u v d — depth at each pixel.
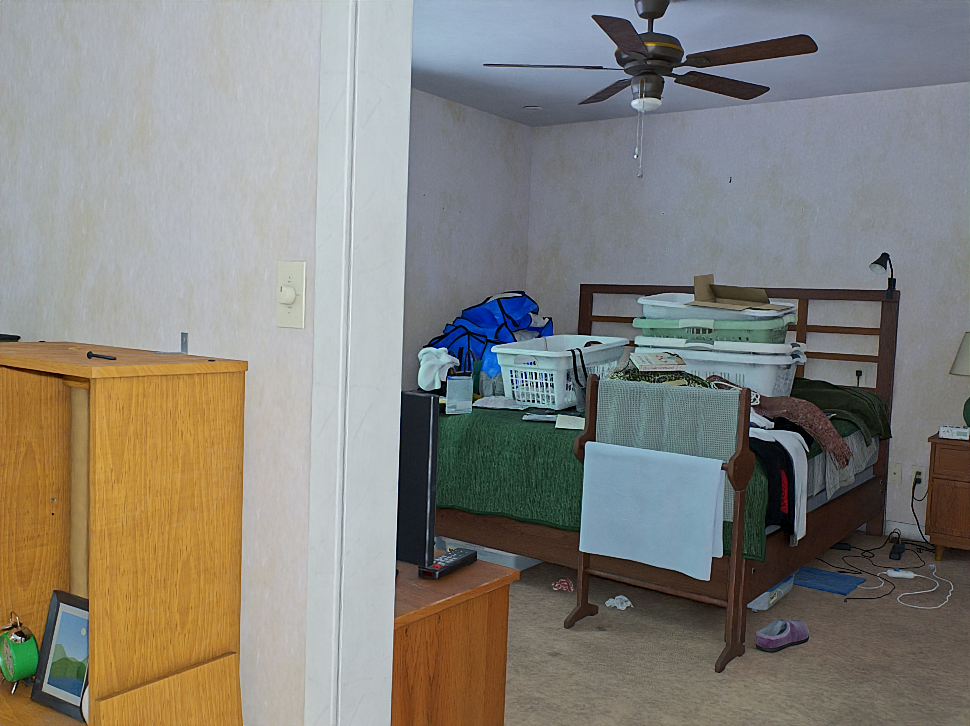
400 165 1.506
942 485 4.358
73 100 1.922
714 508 2.949
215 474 1.548
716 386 4.191
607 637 3.235
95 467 1.370
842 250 5.011
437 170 5.442
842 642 3.274
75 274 1.941
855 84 4.751
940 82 4.646
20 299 2.092
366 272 1.459
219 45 1.617
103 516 1.385
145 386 1.427
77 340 1.945
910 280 4.805
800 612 3.587
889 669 3.039
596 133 5.924
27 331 2.077
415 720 1.708
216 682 1.554
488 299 5.935
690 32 3.971
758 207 5.289
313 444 1.481
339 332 1.435
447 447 4.003
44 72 1.991
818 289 5.023
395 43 1.475
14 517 1.853
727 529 3.211
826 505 4.010
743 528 3.178
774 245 5.239
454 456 3.962
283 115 1.520
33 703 1.718
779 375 4.246
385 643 1.564
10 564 1.854
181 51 1.686
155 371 1.430
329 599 1.471
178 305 1.719
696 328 4.334
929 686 2.911
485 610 1.869
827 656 3.134
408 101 1.519
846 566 4.272
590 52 4.344
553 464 3.680
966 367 4.353
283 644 1.567
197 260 1.678
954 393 4.696
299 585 1.536
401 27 1.483
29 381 1.858
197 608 1.538
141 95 1.769
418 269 5.368
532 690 2.767
